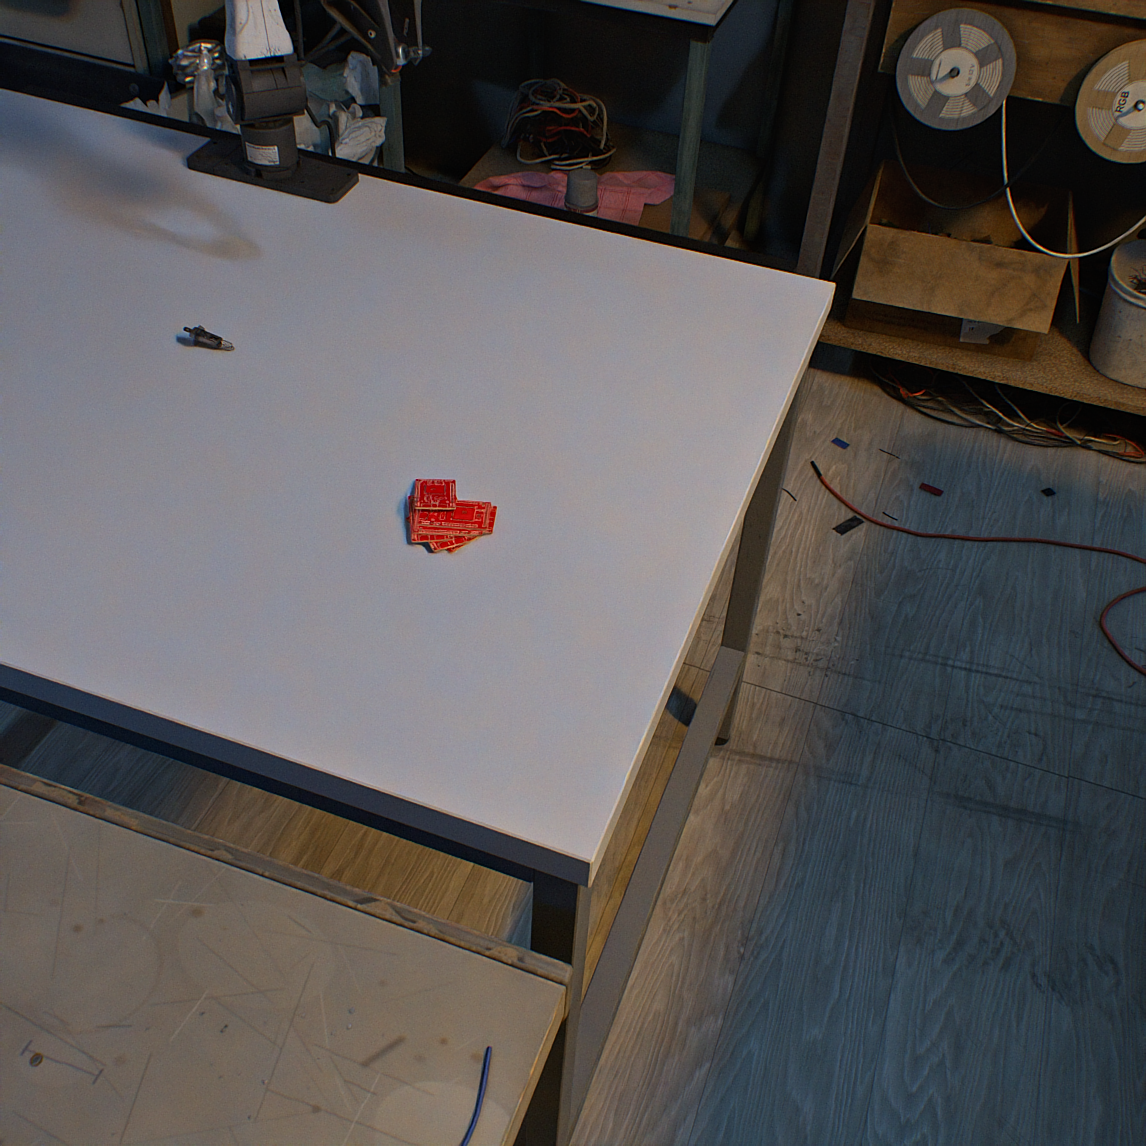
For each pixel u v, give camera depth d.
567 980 0.802
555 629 1.031
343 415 1.218
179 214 1.469
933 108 2.046
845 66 2.102
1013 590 2.232
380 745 0.939
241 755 0.947
